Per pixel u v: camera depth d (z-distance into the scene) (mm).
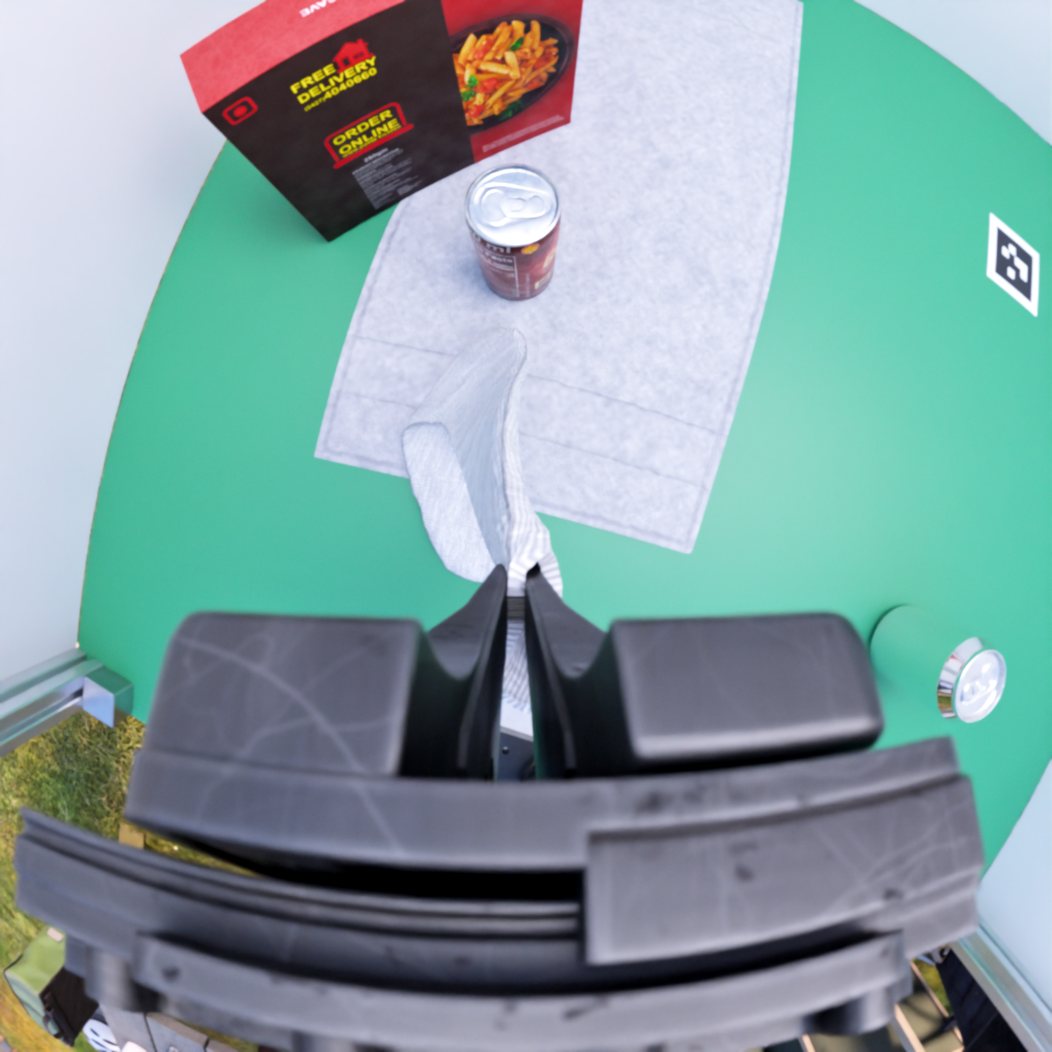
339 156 309
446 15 219
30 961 739
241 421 431
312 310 422
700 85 393
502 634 128
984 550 434
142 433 433
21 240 240
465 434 331
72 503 405
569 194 407
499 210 299
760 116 395
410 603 444
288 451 433
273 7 194
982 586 437
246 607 447
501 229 300
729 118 396
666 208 407
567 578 441
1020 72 304
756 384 423
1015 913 387
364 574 442
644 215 408
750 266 411
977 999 705
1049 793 435
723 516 434
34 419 325
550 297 417
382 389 425
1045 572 435
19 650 363
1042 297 404
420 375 424
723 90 392
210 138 381
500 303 418
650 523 433
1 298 246
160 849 1442
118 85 244
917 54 376
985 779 459
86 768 1427
